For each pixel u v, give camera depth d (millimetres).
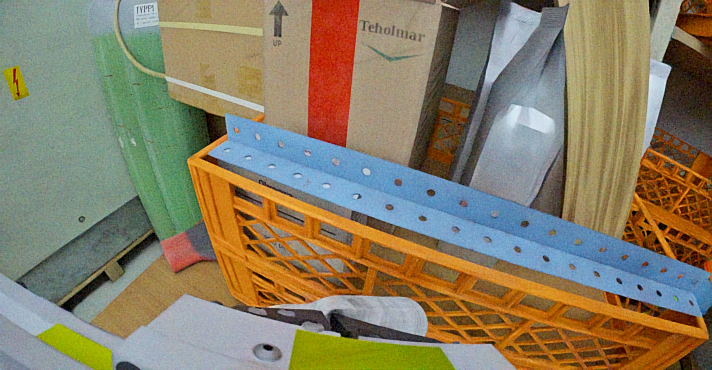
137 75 616
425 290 329
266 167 274
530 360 233
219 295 447
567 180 287
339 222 231
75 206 829
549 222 209
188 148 801
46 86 616
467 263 206
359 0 230
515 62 291
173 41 511
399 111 275
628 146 232
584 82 228
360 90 280
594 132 246
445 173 548
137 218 1161
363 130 303
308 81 298
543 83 231
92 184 883
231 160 277
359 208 241
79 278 903
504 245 219
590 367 208
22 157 600
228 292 456
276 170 272
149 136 730
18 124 564
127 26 537
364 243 234
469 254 338
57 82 647
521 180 264
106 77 701
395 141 294
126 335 344
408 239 399
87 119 794
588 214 292
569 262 205
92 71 751
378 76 265
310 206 243
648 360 170
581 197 287
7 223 582
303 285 315
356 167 260
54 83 639
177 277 458
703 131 583
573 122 254
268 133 280
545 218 209
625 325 254
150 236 1365
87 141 818
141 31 550
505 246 218
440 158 589
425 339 83
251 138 293
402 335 87
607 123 234
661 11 268
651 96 278
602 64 210
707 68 313
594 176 268
